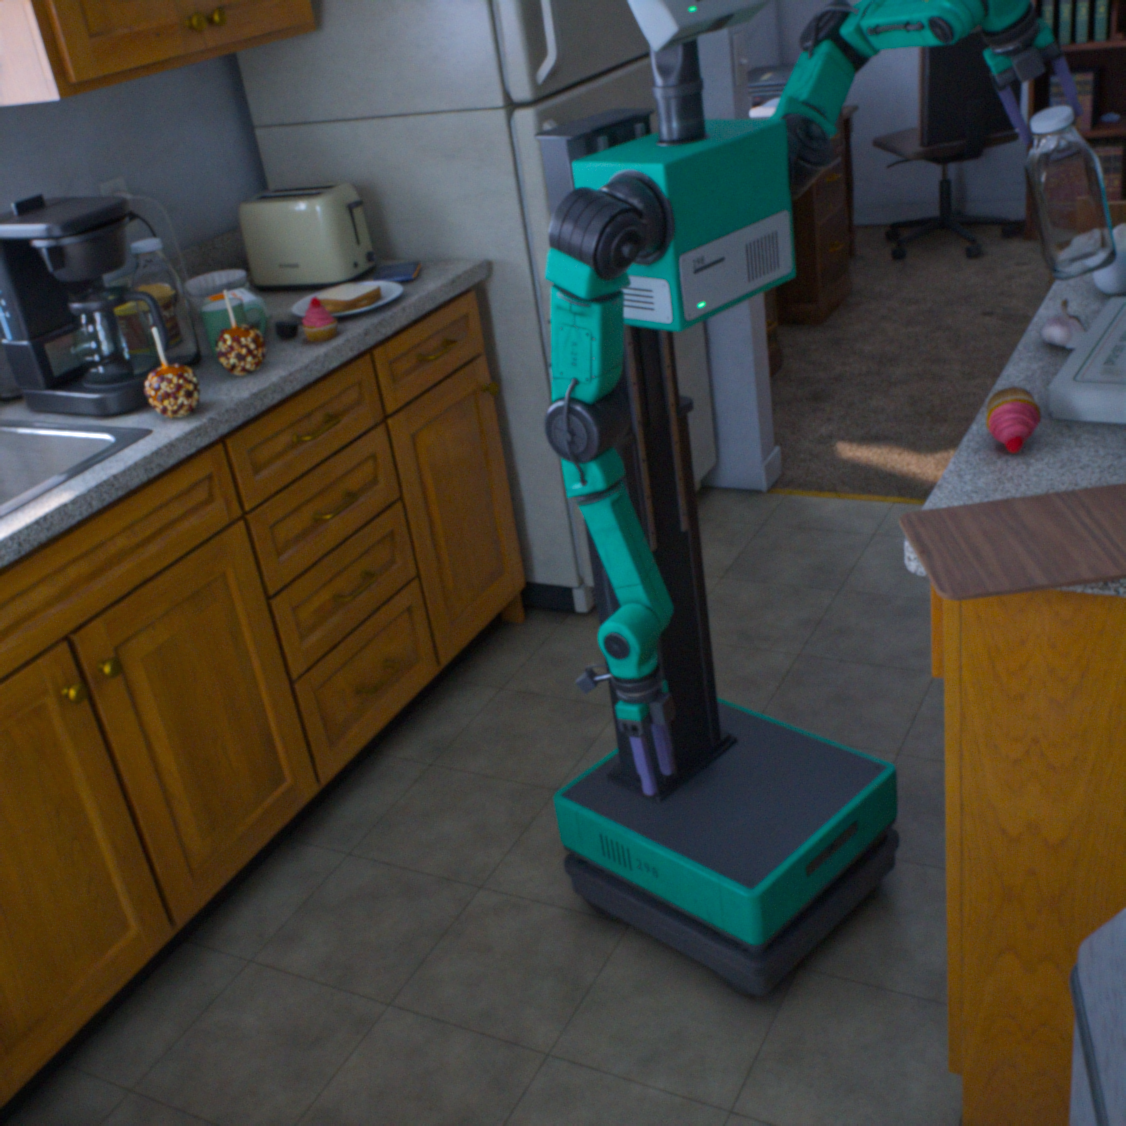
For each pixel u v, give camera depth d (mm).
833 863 2103
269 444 2365
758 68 5511
